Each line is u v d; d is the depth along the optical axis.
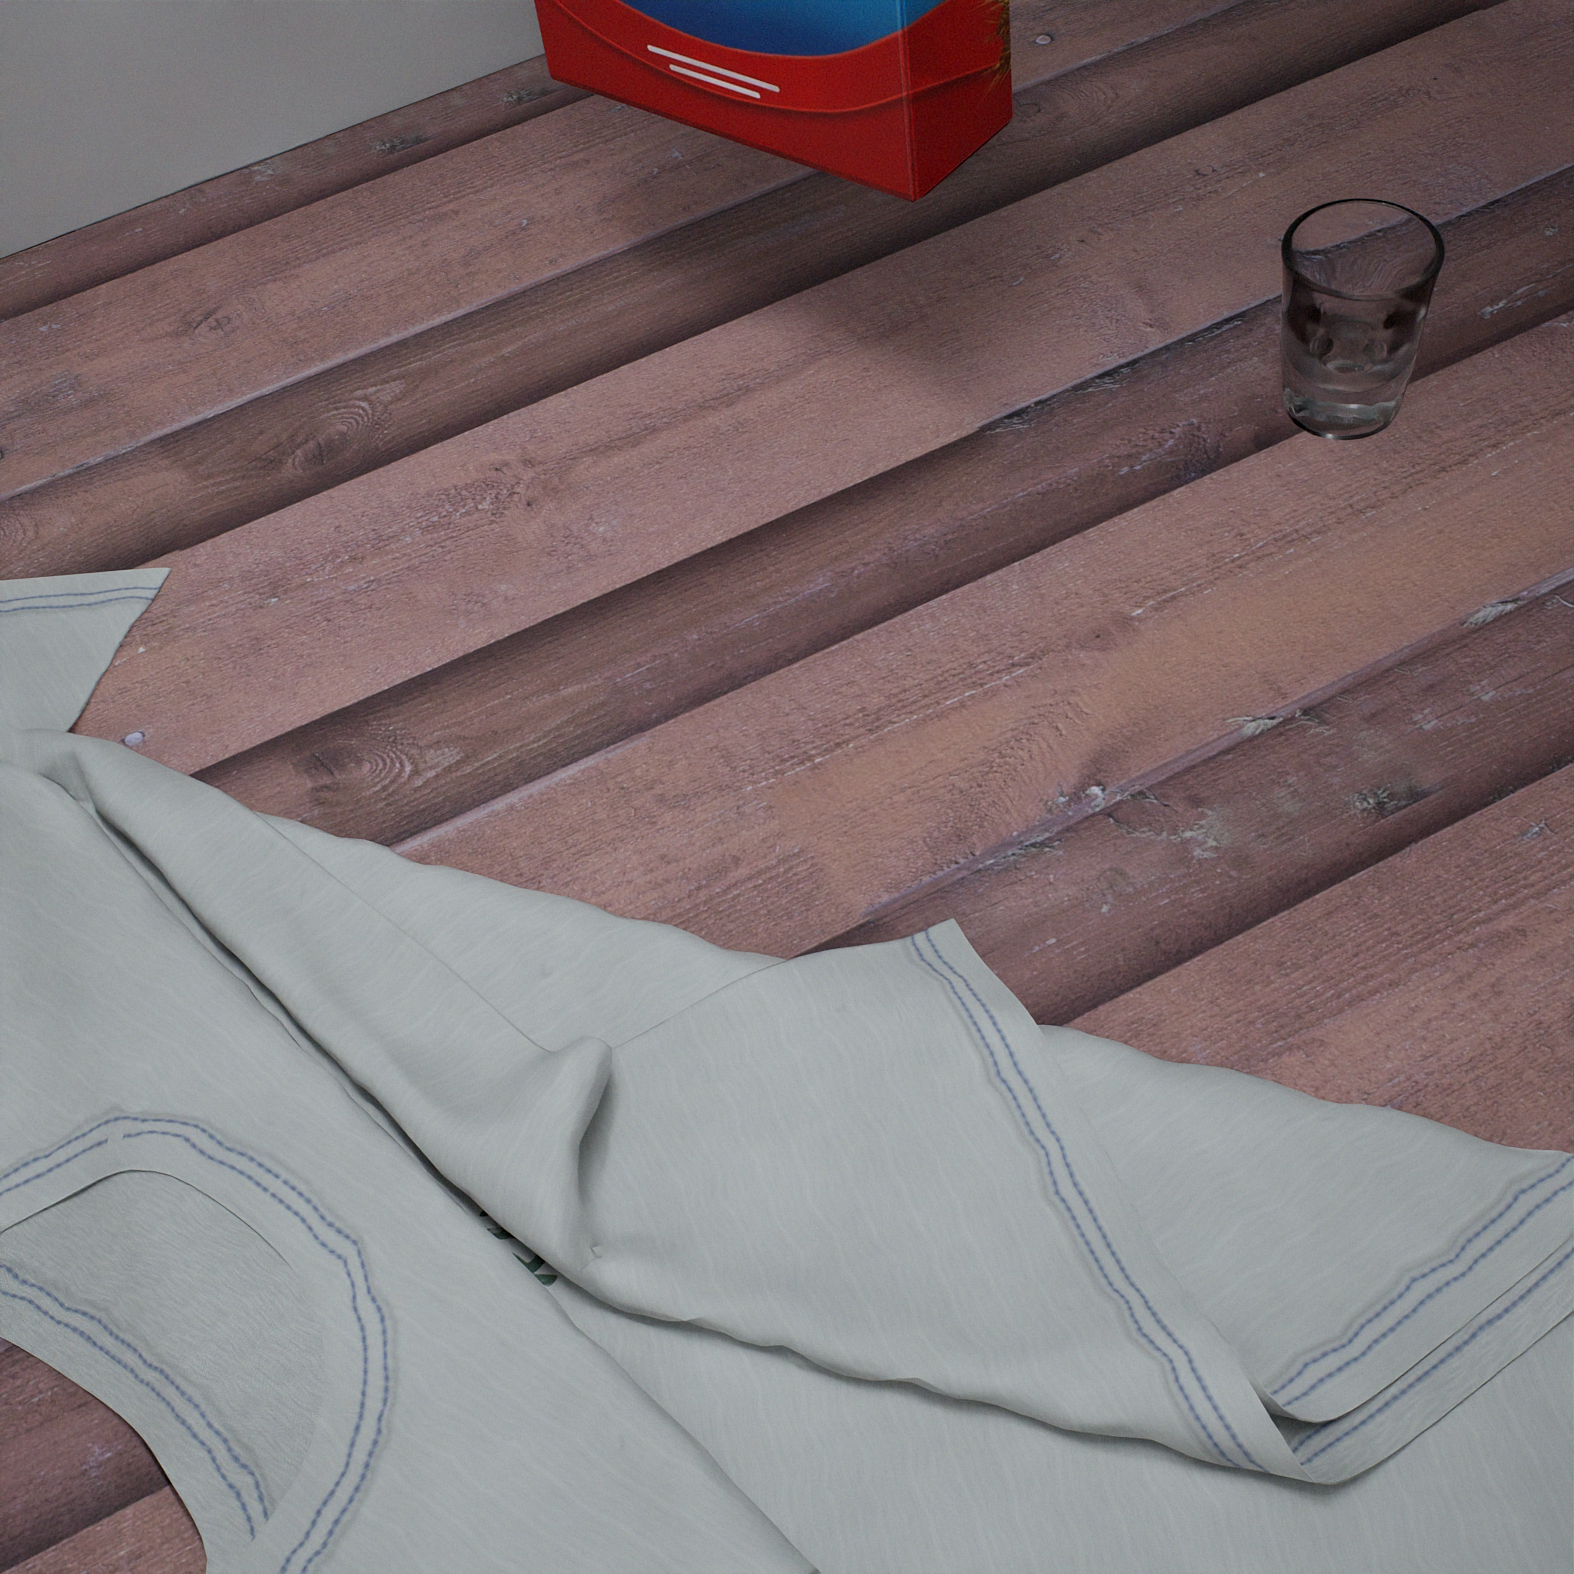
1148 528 0.770
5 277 0.927
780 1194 0.614
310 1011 0.657
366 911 0.686
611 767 0.726
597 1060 0.622
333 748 0.743
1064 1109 0.616
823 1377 0.584
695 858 0.699
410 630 0.775
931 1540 0.554
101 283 0.918
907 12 0.659
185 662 0.776
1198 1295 0.586
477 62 0.979
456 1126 0.619
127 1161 0.631
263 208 0.940
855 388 0.831
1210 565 0.756
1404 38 0.936
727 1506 0.551
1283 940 0.658
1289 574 0.750
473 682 0.756
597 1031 0.655
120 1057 0.652
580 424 0.834
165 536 0.817
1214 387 0.812
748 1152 0.624
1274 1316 0.580
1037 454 0.799
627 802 0.716
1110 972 0.657
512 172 0.939
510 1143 0.605
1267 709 0.714
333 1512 0.567
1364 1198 0.593
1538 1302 0.576
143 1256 0.613
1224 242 0.863
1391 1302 0.579
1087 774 0.705
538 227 0.913
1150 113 0.920
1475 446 0.780
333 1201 0.624
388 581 0.791
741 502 0.799
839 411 0.824
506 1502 0.567
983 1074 0.625
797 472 0.805
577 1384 0.576
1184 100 0.924
